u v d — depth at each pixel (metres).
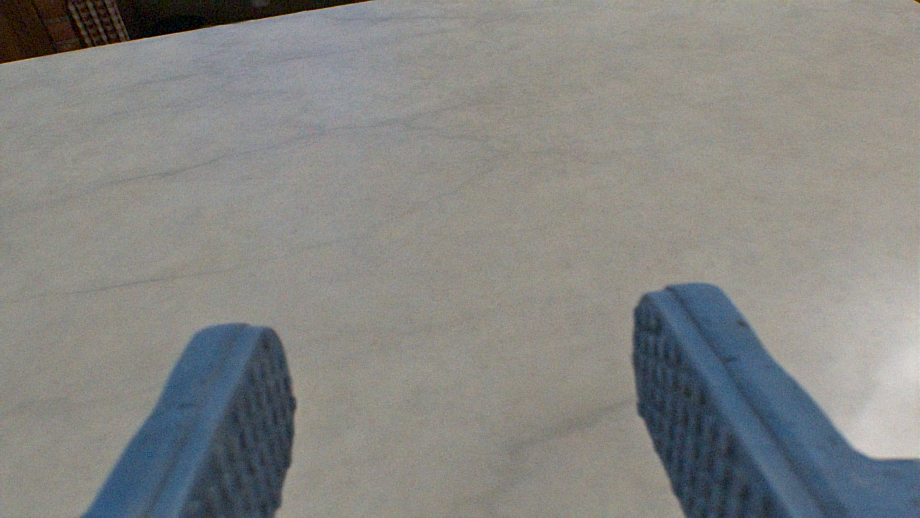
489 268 0.351
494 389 0.292
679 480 0.088
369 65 0.550
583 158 0.418
